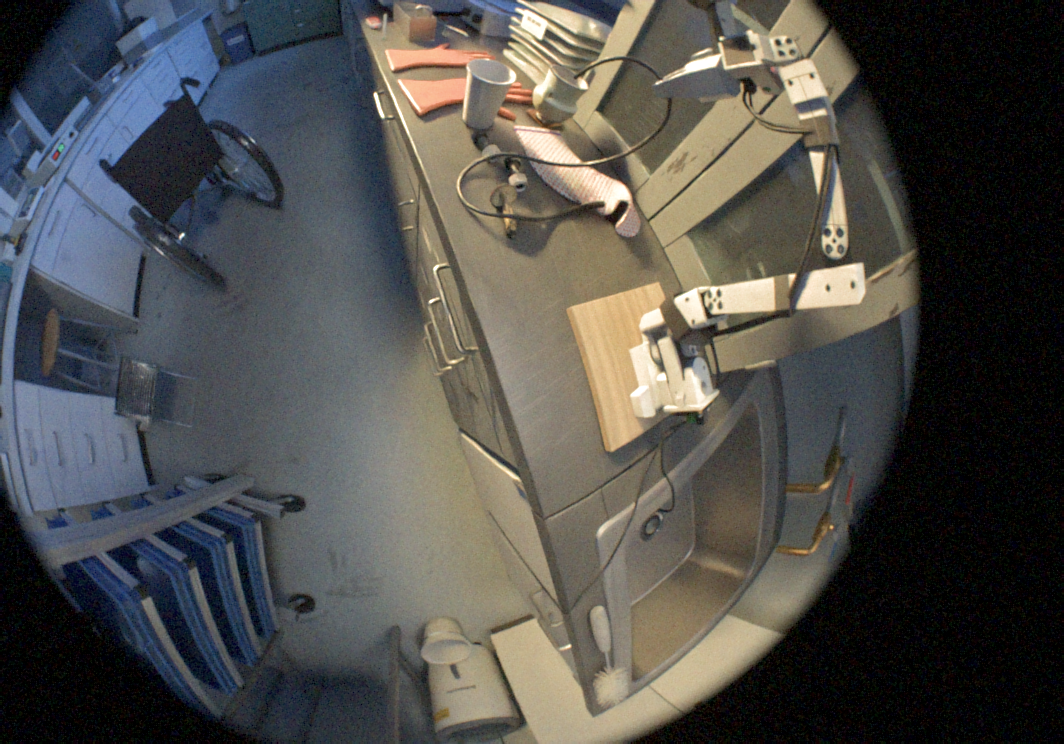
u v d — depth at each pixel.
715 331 0.174
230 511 0.592
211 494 0.590
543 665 0.365
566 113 0.350
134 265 0.974
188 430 0.885
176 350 1.000
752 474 0.247
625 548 0.194
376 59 0.448
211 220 1.260
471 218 0.314
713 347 0.180
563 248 0.314
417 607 0.739
